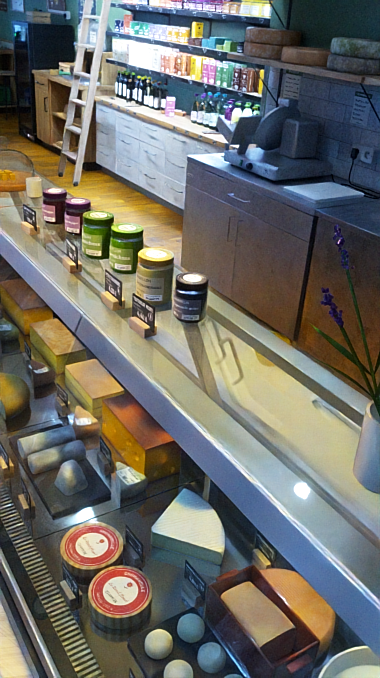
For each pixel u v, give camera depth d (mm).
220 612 1193
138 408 1676
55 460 1570
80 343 2047
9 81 9534
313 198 3239
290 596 1246
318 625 1193
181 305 1154
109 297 1208
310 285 3283
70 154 6598
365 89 3470
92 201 6100
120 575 1283
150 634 1160
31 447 1603
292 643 1177
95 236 1390
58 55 7750
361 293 2993
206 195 3925
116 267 1351
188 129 5377
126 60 6315
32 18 7630
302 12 3754
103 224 1383
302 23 3772
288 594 1250
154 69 5894
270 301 3595
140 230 1331
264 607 1191
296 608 1222
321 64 3390
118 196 6310
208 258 4050
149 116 5845
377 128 3455
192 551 1375
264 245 3539
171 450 1577
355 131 3589
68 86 6949
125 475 1536
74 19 7708
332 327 3208
